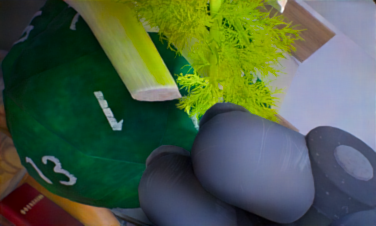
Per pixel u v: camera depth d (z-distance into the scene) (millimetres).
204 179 73
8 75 194
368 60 2776
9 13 238
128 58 142
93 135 183
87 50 180
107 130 181
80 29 183
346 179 70
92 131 182
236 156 68
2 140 251
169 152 96
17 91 189
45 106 185
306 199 70
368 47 2787
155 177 89
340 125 2290
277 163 69
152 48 143
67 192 222
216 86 133
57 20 195
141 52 142
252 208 73
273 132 72
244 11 131
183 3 119
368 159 77
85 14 148
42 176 218
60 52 182
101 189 218
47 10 209
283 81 2232
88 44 180
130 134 183
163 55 175
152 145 192
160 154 96
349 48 2741
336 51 2650
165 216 87
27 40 200
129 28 143
